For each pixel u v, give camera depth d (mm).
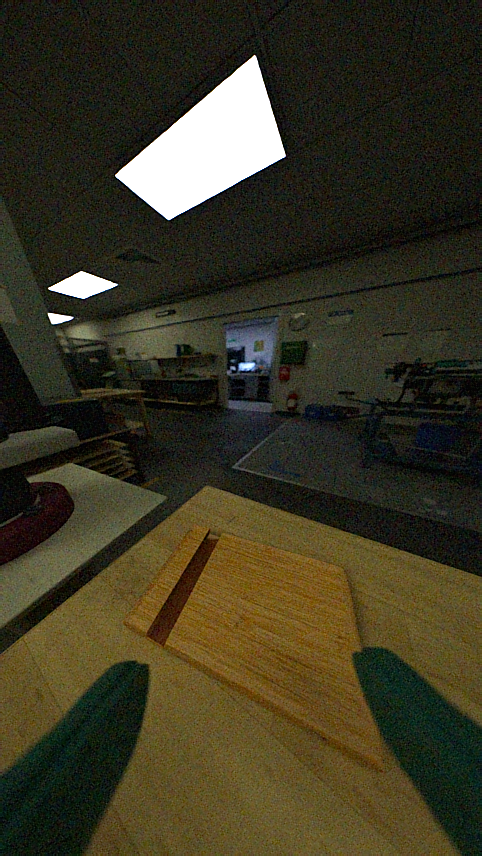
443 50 898
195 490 1361
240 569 137
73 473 448
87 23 814
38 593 204
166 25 822
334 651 97
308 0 771
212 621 109
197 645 99
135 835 64
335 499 1244
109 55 897
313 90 1020
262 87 1000
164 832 65
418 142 1263
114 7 780
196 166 1381
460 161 1384
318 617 110
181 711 88
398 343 2506
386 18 813
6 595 203
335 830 65
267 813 67
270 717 86
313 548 167
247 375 4969
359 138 1236
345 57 914
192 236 2111
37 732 83
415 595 131
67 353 6378
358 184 1545
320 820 66
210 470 1632
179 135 1198
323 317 2774
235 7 784
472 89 1026
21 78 963
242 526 191
